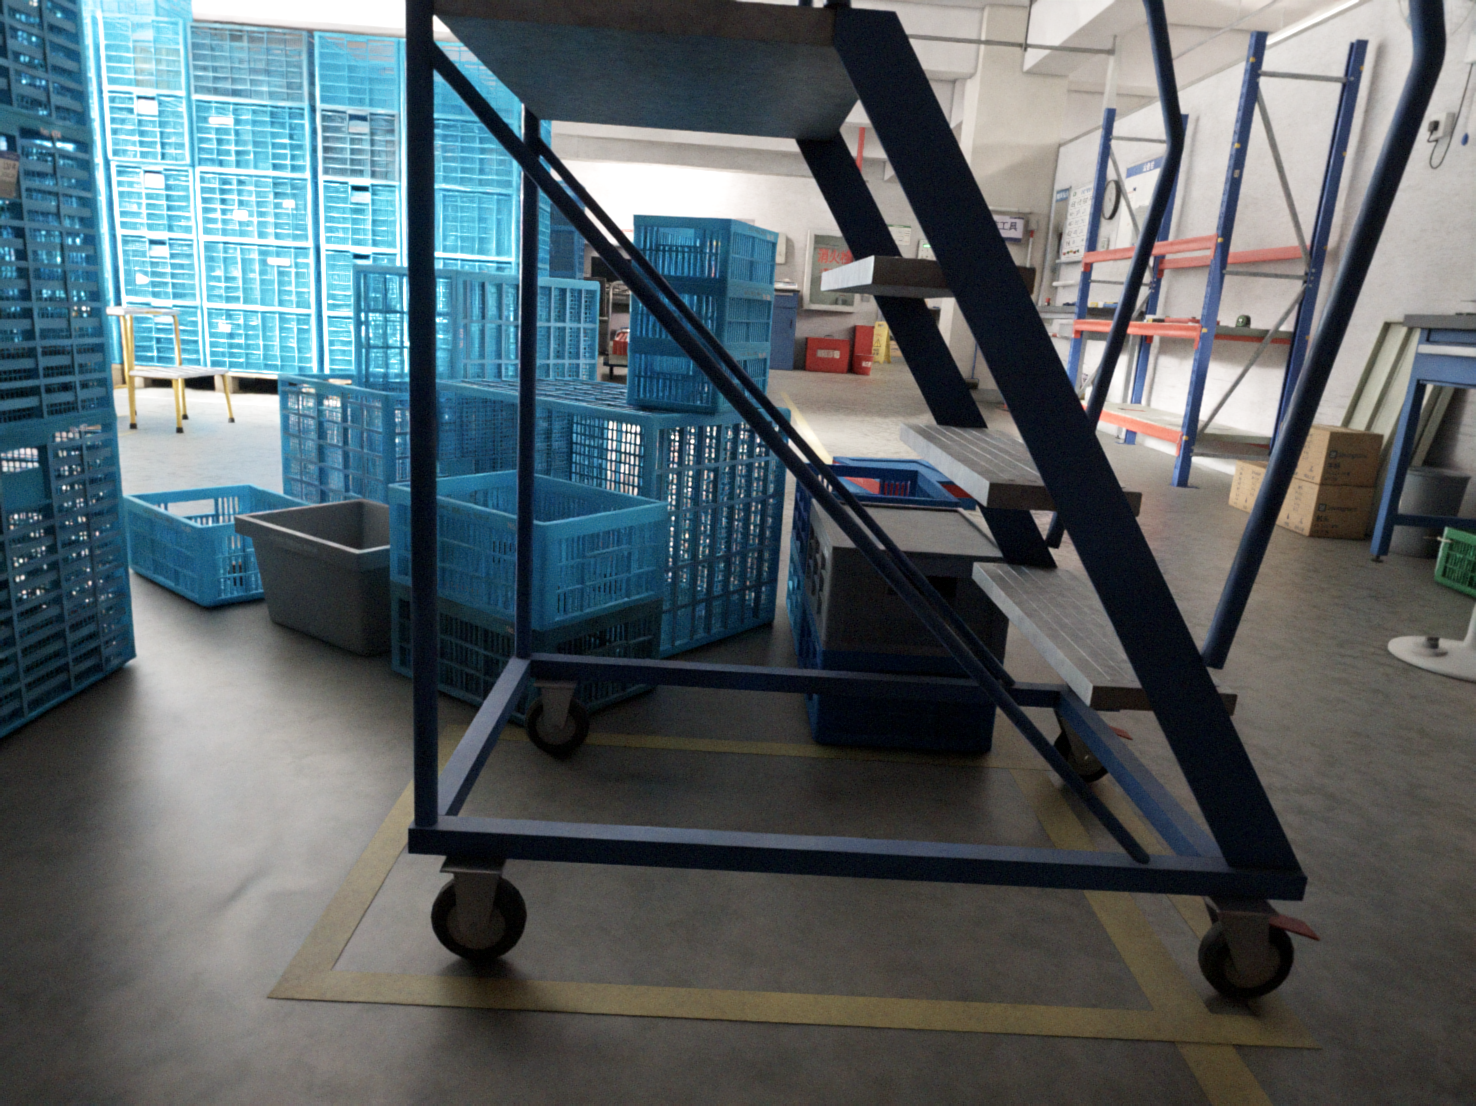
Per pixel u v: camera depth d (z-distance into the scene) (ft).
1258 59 14.323
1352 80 14.410
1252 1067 3.276
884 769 5.241
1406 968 3.861
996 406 28.870
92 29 17.581
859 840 3.493
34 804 4.331
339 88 17.899
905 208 52.682
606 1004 3.351
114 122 17.928
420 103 2.830
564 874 4.089
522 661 4.953
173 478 11.172
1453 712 6.675
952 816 4.795
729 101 3.727
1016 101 28.030
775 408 4.739
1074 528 3.188
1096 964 3.752
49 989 3.243
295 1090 2.911
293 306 20.131
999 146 28.313
